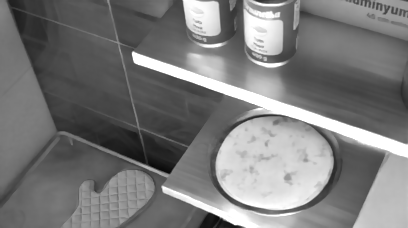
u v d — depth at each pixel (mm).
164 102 1523
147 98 1547
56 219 1610
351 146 1203
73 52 1570
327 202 1126
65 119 1851
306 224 1100
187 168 1200
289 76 866
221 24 888
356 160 1181
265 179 1151
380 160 1176
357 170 1166
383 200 1111
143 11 1317
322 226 1095
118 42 1447
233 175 1163
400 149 785
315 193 1130
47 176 1703
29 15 1551
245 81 866
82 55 1559
